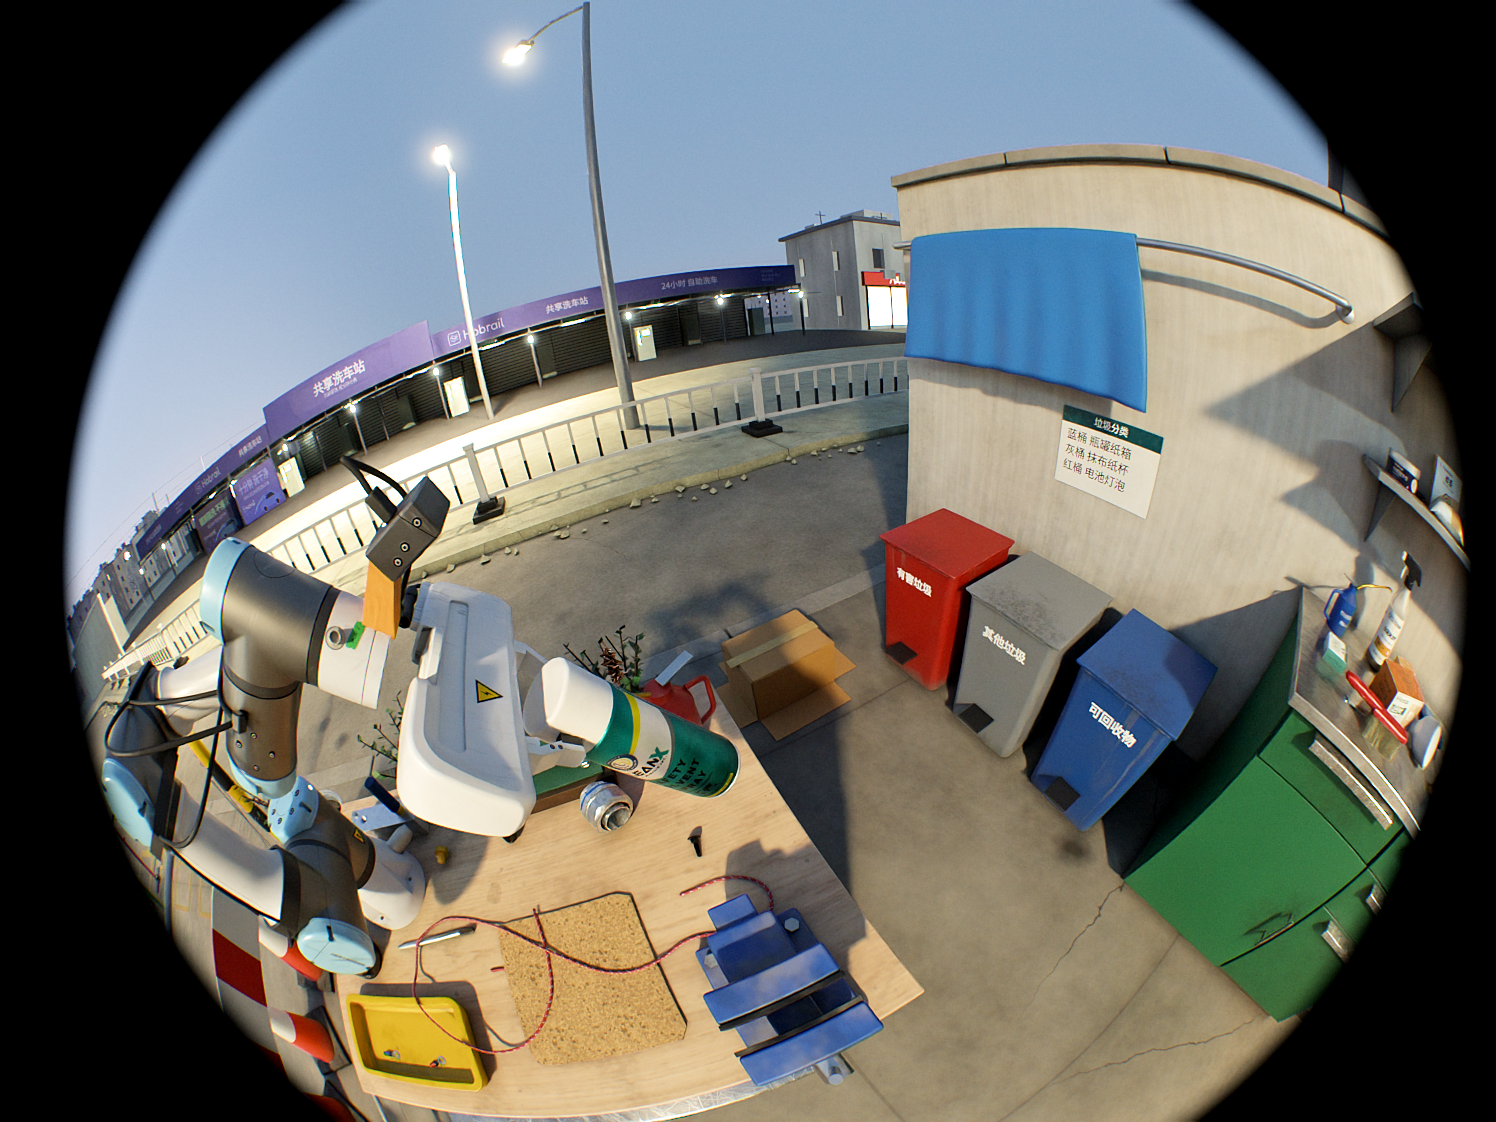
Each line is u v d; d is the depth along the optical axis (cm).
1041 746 132.2
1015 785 122.0
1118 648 92.9
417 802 15.2
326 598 16.2
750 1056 16.6
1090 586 116.4
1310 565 48.8
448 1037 16.8
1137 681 82.4
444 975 24.1
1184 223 50.2
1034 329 101.9
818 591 230.3
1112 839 93.5
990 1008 62.3
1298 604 53.7
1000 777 126.1
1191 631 91.0
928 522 161.2
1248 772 43.2
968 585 138.8
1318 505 43.8
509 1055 17.8
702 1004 26.6
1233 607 75.7
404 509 16.1
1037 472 133.7
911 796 127.4
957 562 136.7
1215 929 39.6
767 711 162.7
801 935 31.6
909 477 197.9
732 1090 20.0
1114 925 69.1
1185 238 52.7
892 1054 57.5
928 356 144.9
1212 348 61.8
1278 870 27.6
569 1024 22.8
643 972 29.1
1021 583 122.9
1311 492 45.3
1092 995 53.1
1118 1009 44.7
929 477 185.8
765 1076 15.0
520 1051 18.7
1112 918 71.3
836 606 218.0
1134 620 100.0
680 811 46.4
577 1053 20.0
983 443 151.8
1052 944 72.7
